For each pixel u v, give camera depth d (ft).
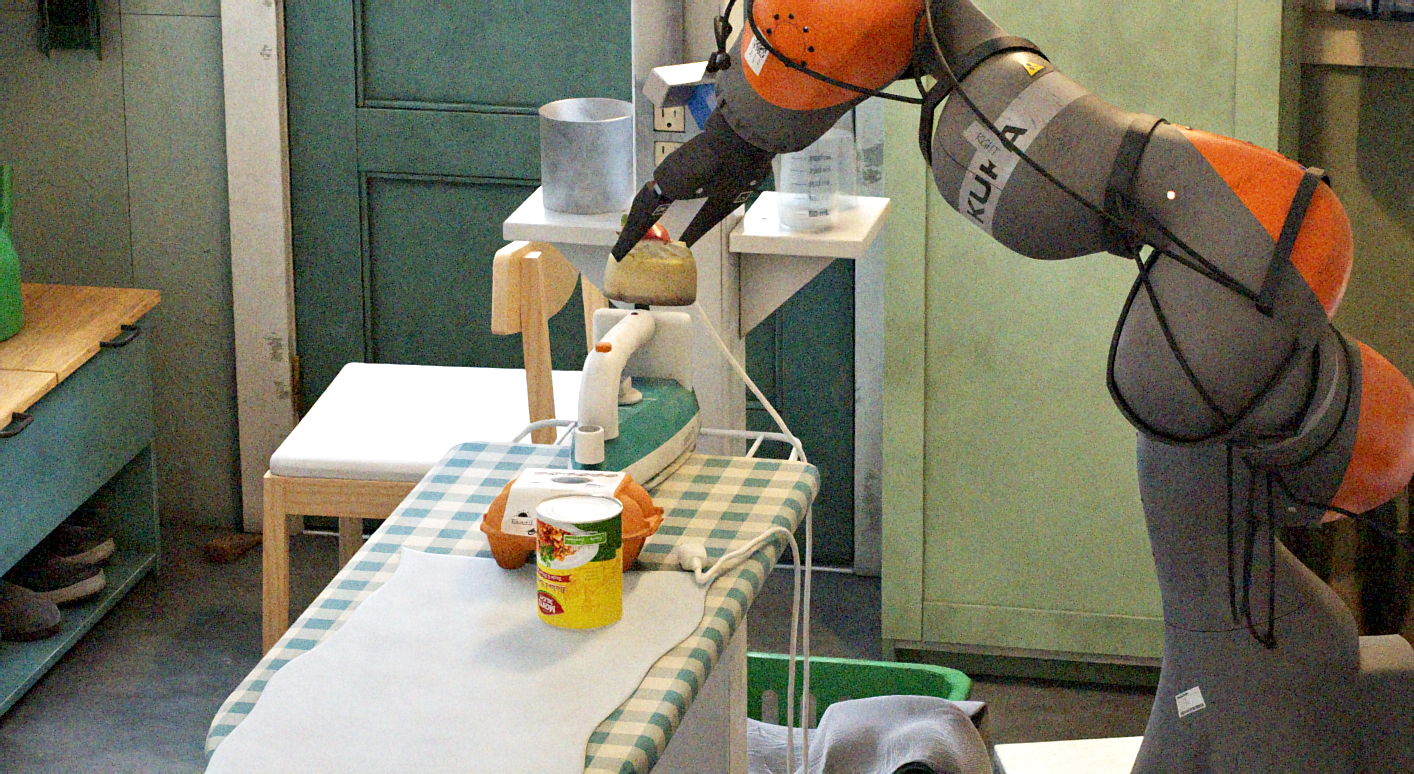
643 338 12.663
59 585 19.296
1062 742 11.983
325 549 20.488
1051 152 9.776
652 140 13.100
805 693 13.215
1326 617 11.111
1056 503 18.234
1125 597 18.296
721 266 13.317
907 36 10.086
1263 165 9.701
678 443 12.705
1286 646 11.027
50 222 20.524
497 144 19.851
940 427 18.250
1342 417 10.521
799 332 19.792
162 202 20.347
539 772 10.353
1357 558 18.735
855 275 19.631
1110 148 9.762
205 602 19.756
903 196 17.936
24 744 18.007
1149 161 9.741
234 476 20.724
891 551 18.466
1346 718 11.156
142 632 19.362
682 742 13.872
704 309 13.371
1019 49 10.002
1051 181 9.546
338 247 20.210
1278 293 9.575
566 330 20.127
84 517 20.114
